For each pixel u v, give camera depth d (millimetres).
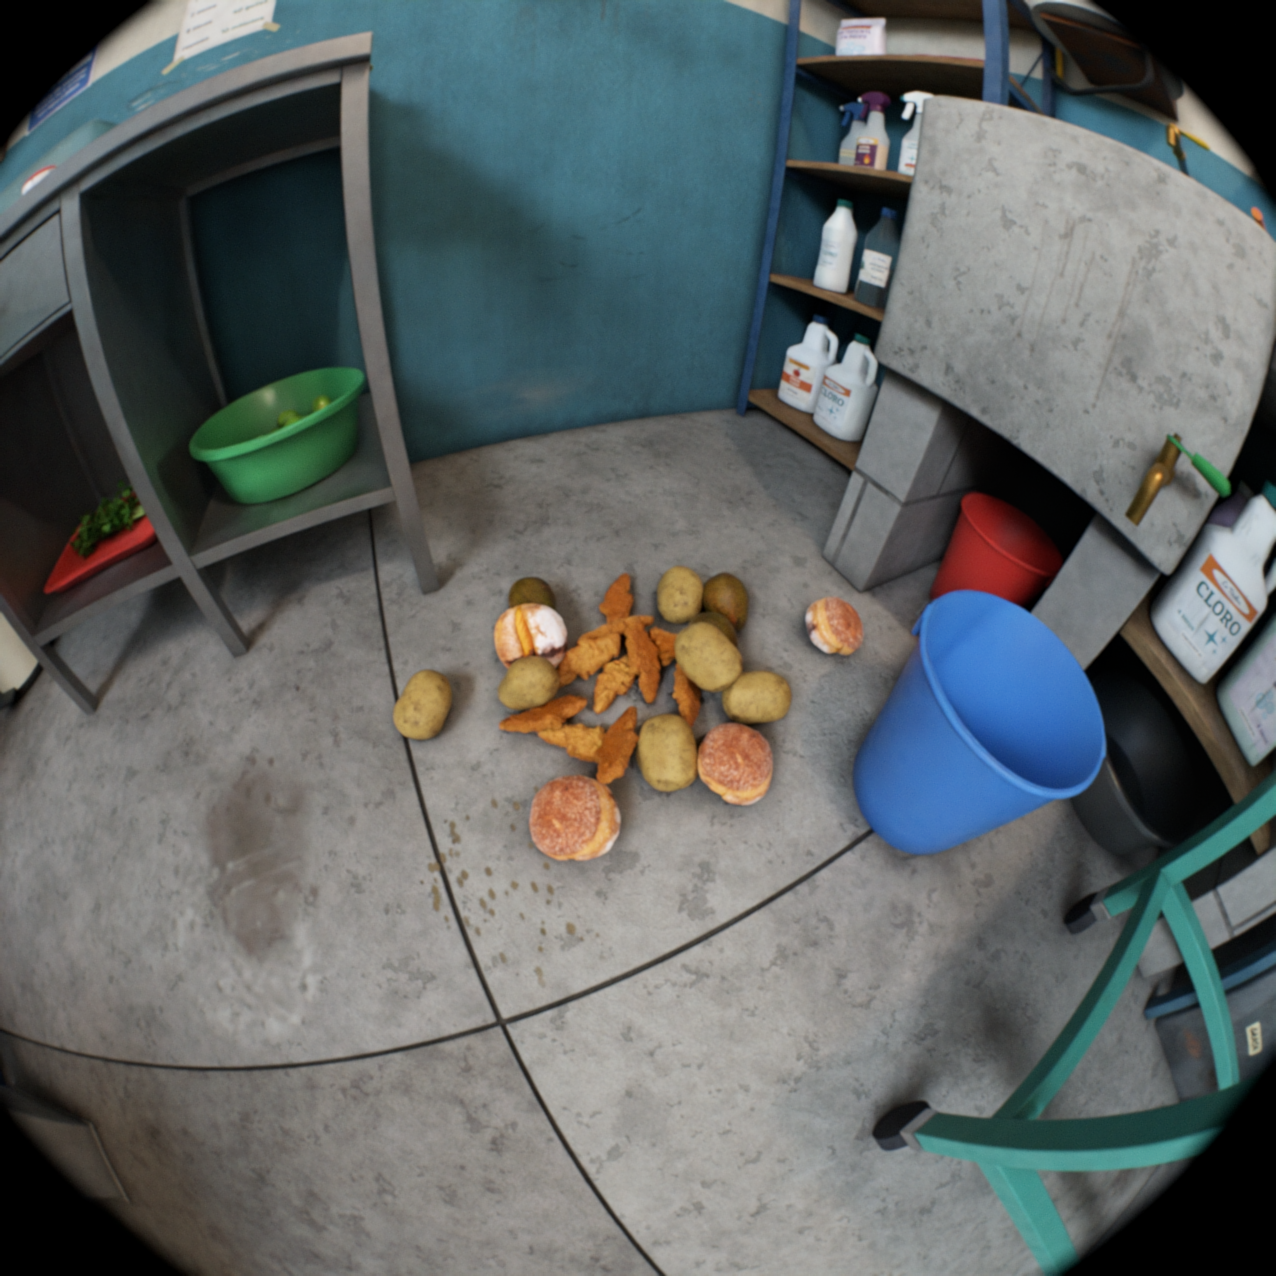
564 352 1087
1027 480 878
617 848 543
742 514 1018
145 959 324
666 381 1270
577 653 681
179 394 534
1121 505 338
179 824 474
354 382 699
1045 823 540
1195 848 228
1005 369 422
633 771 613
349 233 373
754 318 1176
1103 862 473
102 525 543
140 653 665
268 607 769
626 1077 359
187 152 227
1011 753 519
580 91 590
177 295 474
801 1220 208
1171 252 134
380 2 241
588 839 492
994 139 240
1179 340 186
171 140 149
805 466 1202
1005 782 343
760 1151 288
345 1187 204
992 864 508
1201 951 171
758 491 1090
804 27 482
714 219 943
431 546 897
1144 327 222
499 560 876
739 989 429
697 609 765
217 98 138
